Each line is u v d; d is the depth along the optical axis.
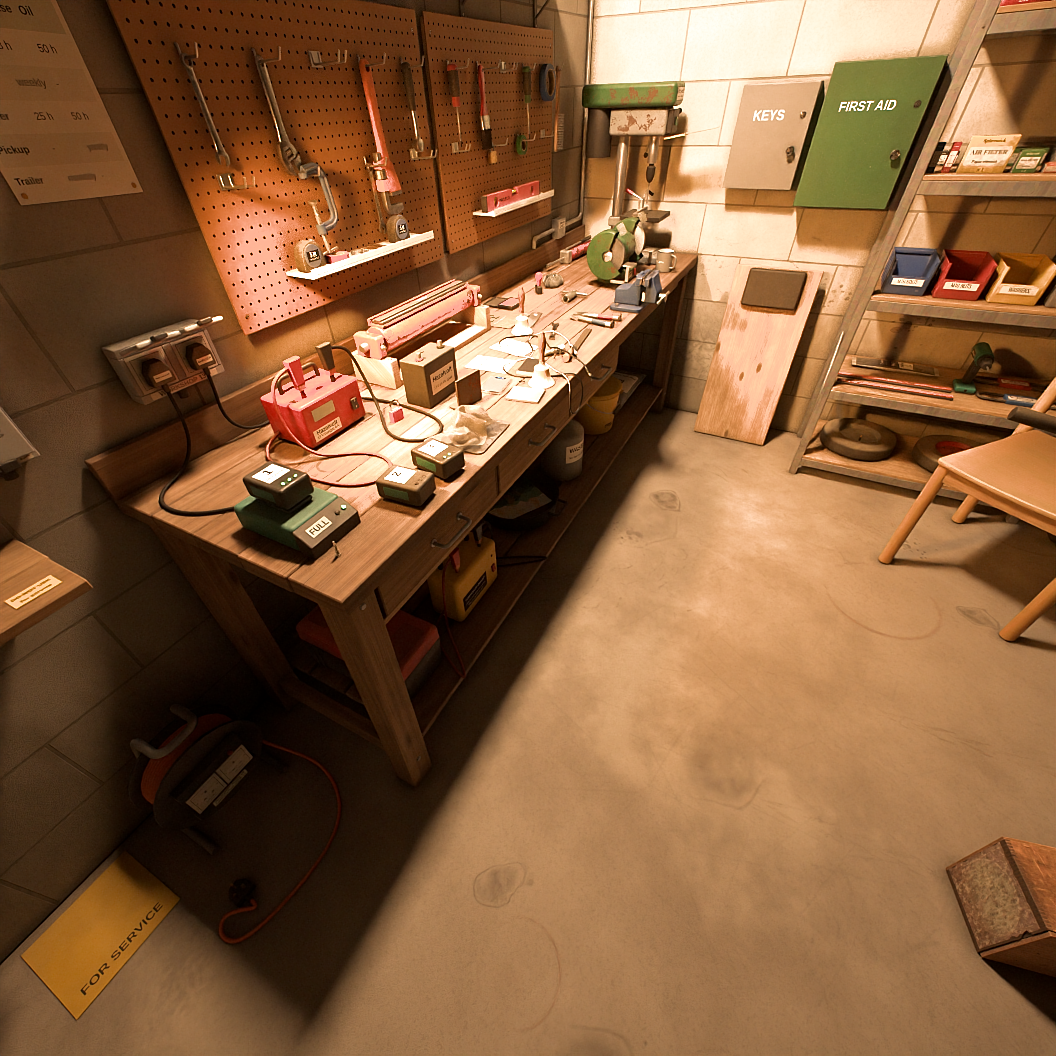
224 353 1.251
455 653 1.637
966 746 1.562
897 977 1.170
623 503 2.505
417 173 1.611
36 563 0.940
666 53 2.265
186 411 1.211
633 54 2.319
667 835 1.387
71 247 0.948
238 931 1.254
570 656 1.829
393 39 1.399
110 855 1.388
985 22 1.564
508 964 1.193
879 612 1.956
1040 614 1.736
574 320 1.941
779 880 1.307
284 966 1.202
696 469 2.716
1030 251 2.112
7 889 1.189
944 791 1.465
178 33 0.982
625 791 1.474
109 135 0.950
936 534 2.285
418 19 1.482
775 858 1.344
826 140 2.081
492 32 1.734
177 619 1.351
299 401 1.202
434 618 1.749
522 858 1.352
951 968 1.182
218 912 1.284
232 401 1.277
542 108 2.128
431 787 1.494
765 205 2.413
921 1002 1.140
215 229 1.131
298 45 1.181
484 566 1.742
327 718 1.667
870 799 1.450
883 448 2.483
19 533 1.003
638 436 2.991
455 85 1.606
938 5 1.863
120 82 0.946
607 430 2.686
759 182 2.302
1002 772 1.504
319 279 1.402
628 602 2.017
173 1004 1.162
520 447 1.444
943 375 2.388
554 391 1.483
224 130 1.093
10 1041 1.131
